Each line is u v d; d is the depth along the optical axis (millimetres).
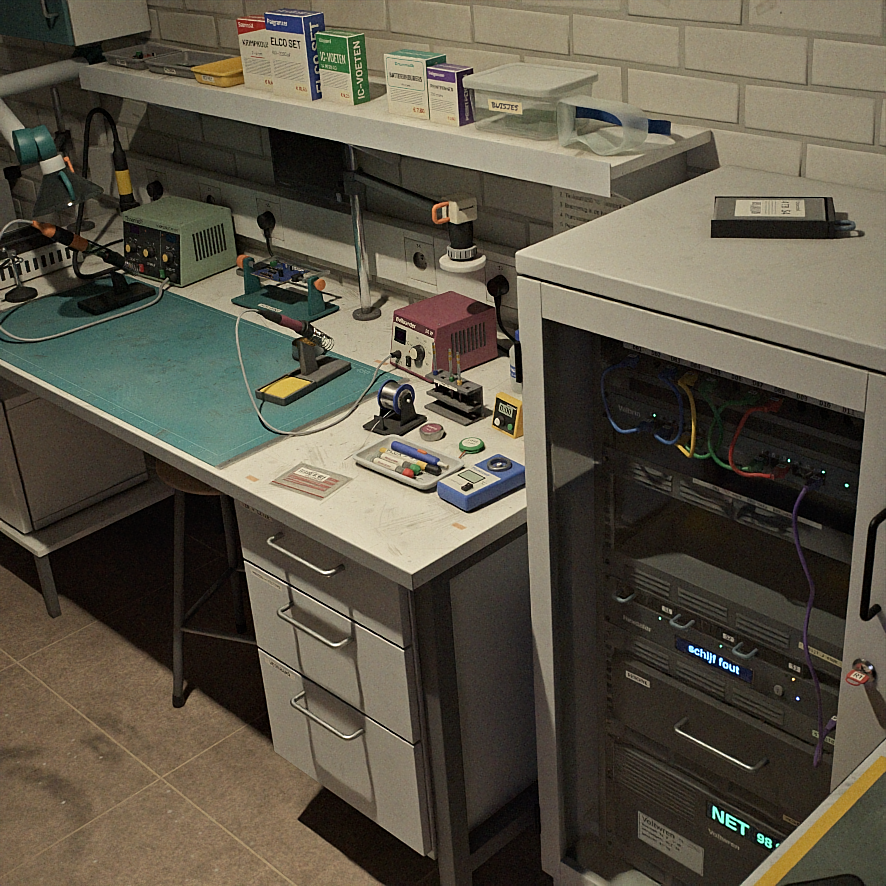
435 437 2182
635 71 2106
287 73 2412
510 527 1964
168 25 2985
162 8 2984
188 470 2196
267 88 2497
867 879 1224
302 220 2821
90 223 3387
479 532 1918
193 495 3732
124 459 3328
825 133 1905
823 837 1274
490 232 2486
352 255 2742
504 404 2184
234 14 2800
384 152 2544
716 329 1551
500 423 2184
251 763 2701
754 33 1929
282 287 2890
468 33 2335
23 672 3033
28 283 3028
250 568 2225
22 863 2490
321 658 2165
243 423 2288
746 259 1657
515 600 2135
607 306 1658
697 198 1893
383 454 2117
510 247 2451
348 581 2013
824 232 1699
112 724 2843
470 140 2067
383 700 2071
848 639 1577
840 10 1820
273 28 2393
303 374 2414
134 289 2887
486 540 1932
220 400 2379
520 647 2184
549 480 1869
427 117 2208
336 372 2429
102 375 2516
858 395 1439
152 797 2629
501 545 2003
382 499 2024
